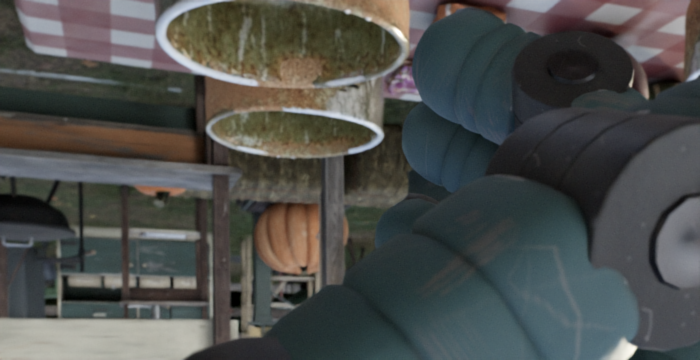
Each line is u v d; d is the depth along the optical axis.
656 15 0.538
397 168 3.951
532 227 0.053
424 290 0.052
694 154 0.054
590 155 0.055
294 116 0.620
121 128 2.446
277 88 0.501
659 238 0.054
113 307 7.395
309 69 0.458
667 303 0.057
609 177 0.052
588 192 0.054
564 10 0.527
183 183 2.427
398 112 3.721
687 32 0.456
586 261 0.053
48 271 9.970
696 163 0.054
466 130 0.117
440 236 0.057
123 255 5.405
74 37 0.573
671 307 0.057
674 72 0.650
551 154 0.059
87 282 7.374
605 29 0.560
